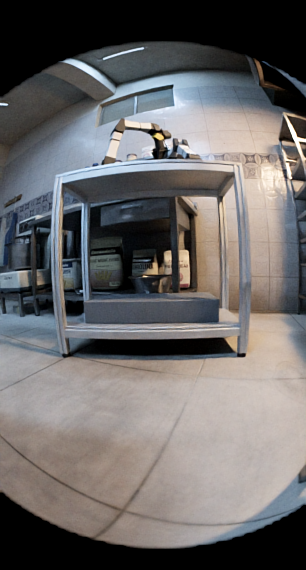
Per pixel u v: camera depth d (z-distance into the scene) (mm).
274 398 558
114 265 1805
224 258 1217
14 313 1913
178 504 232
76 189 1010
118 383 730
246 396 600
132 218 1372
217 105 1592
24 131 2494
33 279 1760
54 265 885
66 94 1825
